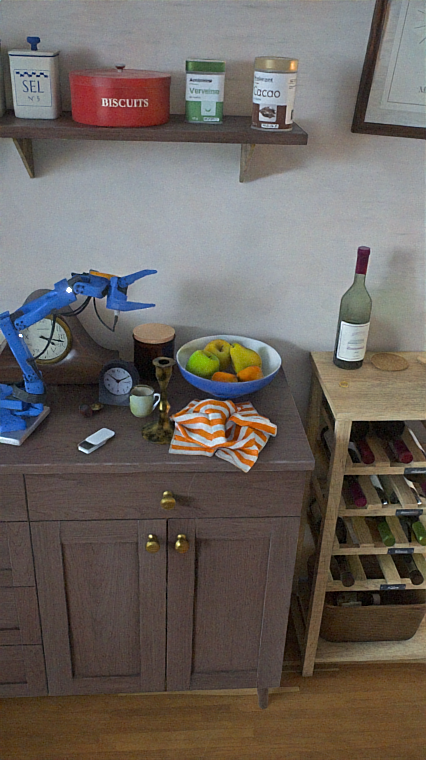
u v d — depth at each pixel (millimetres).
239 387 1544
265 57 1348
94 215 1621
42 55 1339
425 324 1819
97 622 1633
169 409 1472
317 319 1790
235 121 1459
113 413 1565
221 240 1672
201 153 1572
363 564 2130
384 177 1627
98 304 1728
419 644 2005
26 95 1367
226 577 1594
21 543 1493
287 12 1448
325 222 1669
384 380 1687
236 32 1459
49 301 1367
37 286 1694
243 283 1728
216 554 1559
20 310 1394
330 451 1813
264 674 1751
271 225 1663
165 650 1685
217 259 1694
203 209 1633
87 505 1457
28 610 1588
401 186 1640
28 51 1336
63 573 1546
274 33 1465
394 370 1728
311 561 2011
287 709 1883
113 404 1598
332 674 1987
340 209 1656
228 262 1699
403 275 1749
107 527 1490
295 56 1489
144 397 1522
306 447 1473
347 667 2010
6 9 1409
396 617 1945
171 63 1479
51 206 1604
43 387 1499
